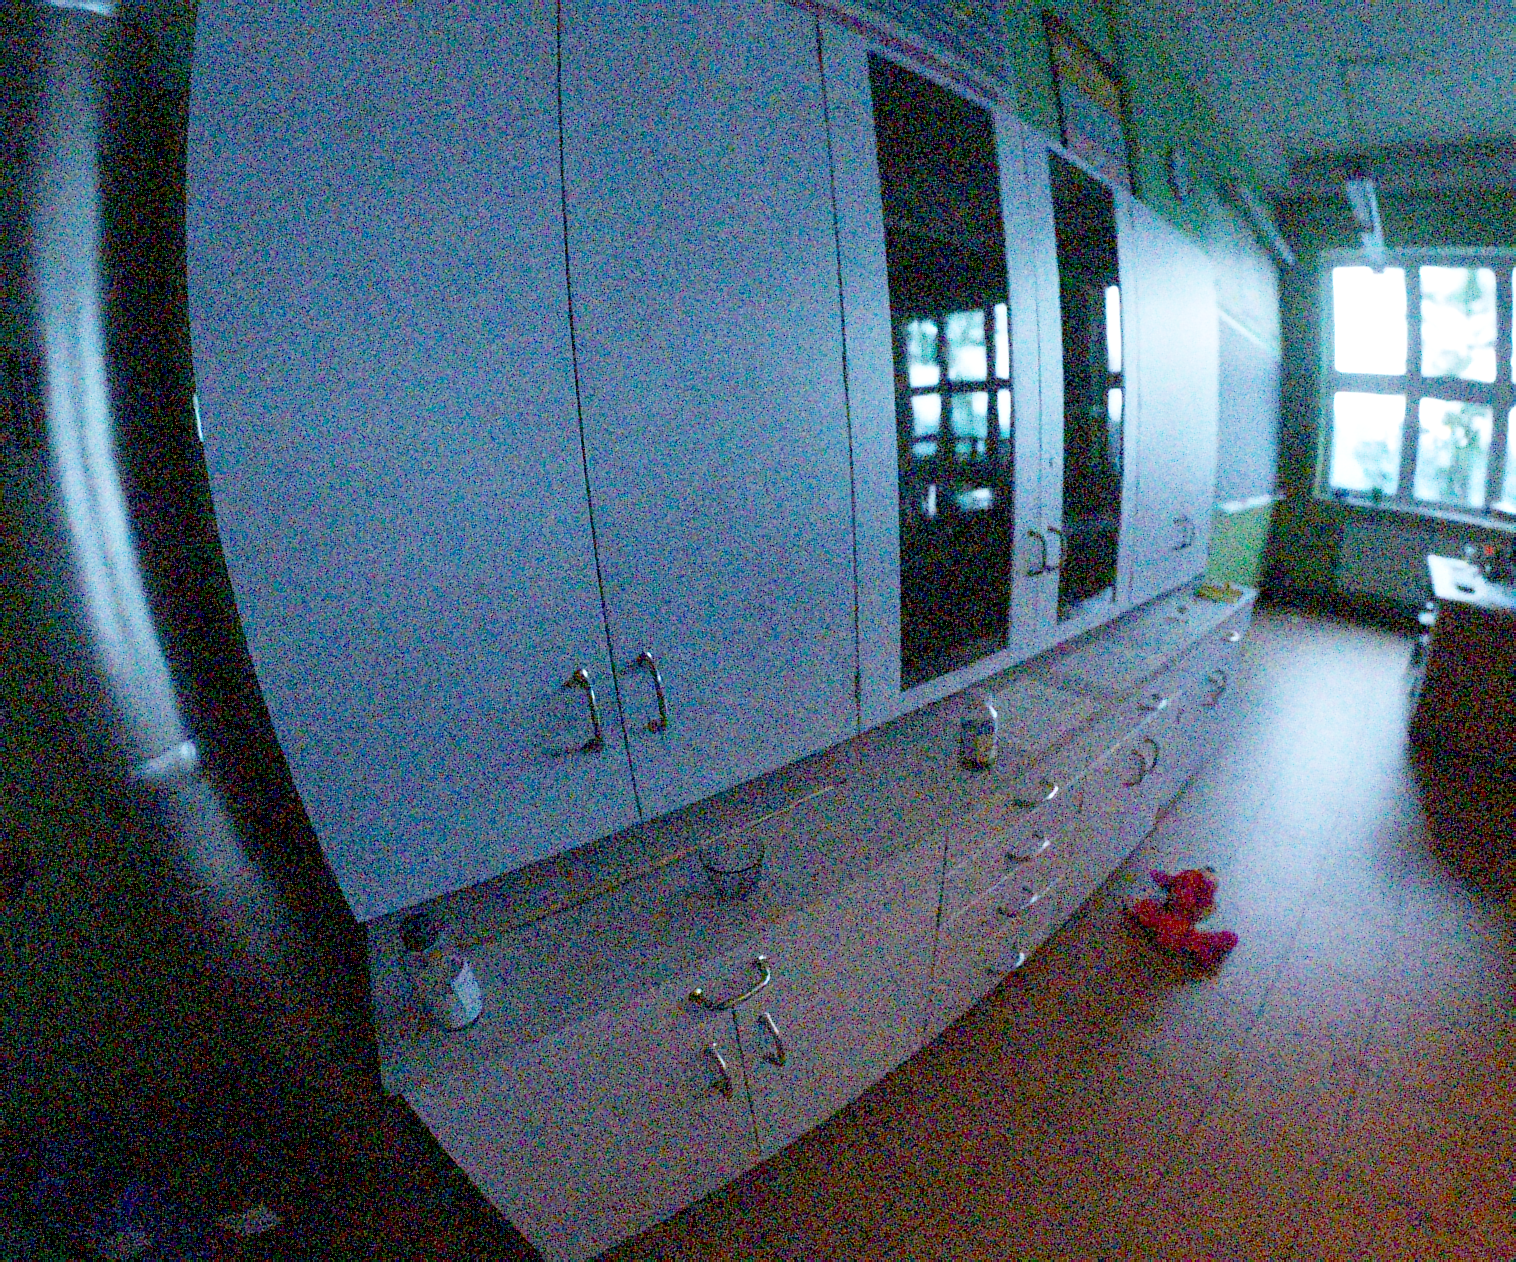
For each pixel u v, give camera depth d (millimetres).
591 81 554
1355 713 2379
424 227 514
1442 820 1505
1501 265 2240
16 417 324
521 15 477
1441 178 2191
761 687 934
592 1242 724
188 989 759
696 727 882
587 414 683
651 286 682
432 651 642
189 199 360
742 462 822
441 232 526
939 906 1000
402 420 563
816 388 862
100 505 435
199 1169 552
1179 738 1751
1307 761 2077
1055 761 1130
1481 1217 440
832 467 914
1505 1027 747
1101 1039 1155
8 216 270
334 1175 816
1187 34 1799
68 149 290
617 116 587
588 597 742
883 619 1056
